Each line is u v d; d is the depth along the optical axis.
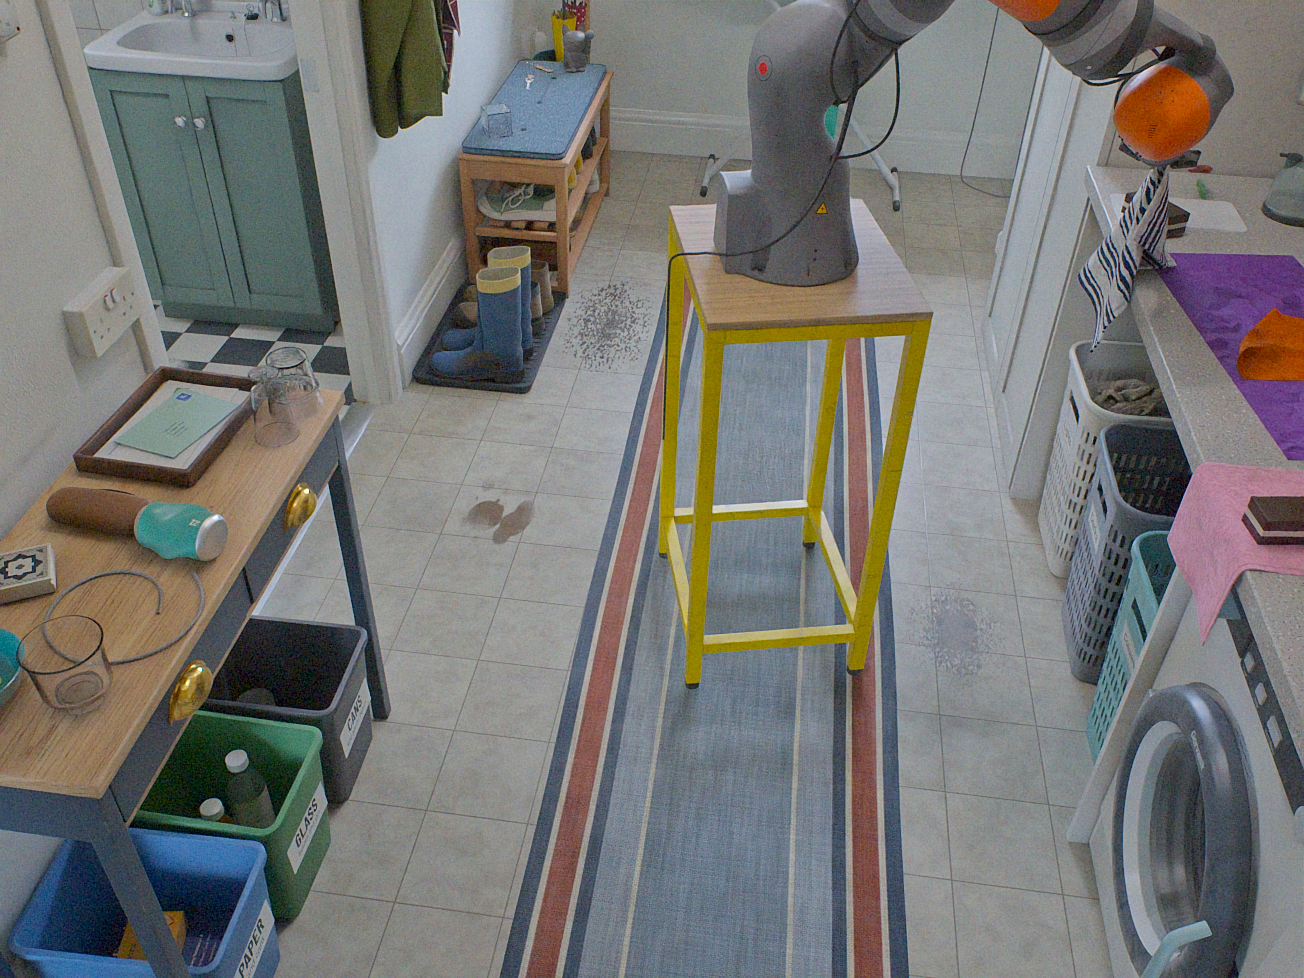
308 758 1.974
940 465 3.137
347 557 2.135
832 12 1.818
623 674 2.520
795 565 2.805
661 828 2.213
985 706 2.471
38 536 1.638
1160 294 2.042
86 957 1.686
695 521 2.196
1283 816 1.425
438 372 3.401
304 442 1.824
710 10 4.421
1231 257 2.156
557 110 3.783
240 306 3.539
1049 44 1.616
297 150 3.216
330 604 2.678
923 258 4.085
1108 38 1.573
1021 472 2.979
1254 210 2.322
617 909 2.078
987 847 2.197
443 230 3.664
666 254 4.075
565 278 3.766
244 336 3.590
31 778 1.315
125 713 1.390
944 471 3.116
